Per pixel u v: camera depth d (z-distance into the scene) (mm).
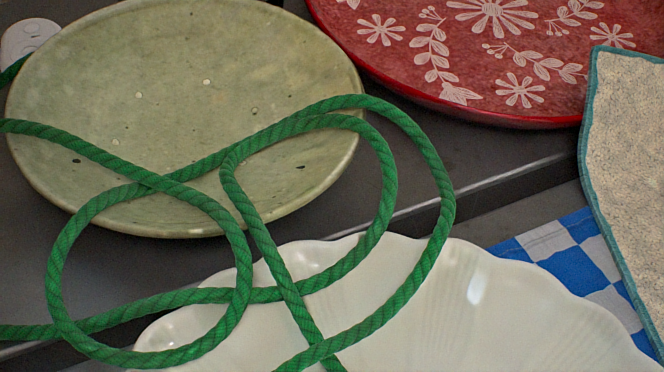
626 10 634
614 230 488
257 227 415
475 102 549
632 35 613
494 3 624
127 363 373
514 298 433
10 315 426
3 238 458
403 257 440
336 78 510
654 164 528
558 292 426
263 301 413
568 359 416
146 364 375
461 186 510
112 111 503
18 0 600
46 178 439
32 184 431
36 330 410
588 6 632
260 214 430
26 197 479
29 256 452
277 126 482
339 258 434
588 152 516
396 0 616
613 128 521
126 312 398
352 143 466
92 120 494
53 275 393
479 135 540
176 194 433
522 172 525
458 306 433
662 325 446
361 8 607
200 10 545
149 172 440
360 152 522
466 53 582
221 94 523
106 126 495
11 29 559
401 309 431
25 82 484
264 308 420
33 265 448
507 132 544
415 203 498
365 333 406
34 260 451
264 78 527
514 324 428
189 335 402
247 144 472
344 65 511
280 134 481
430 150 475
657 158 531
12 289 437
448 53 580
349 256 428
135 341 429
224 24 543
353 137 470
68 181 446
